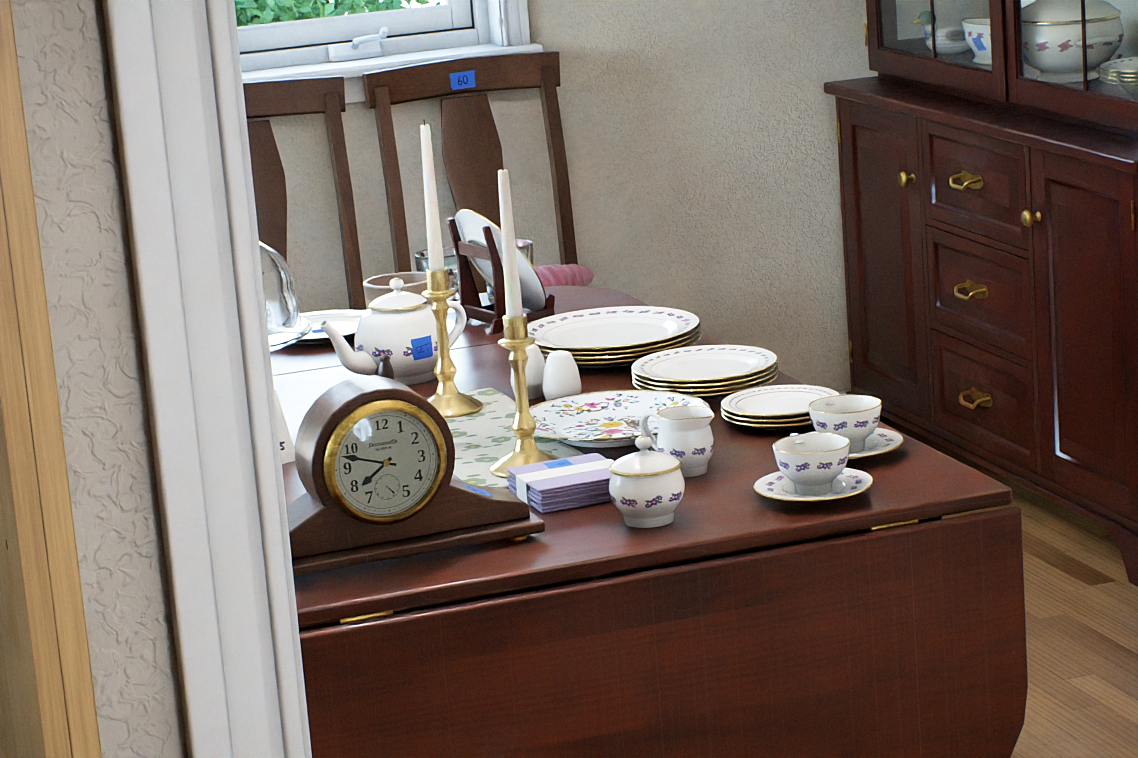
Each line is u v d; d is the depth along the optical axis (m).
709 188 6.422
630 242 6.387
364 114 6.131
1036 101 5.632
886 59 6.283
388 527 3.246
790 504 3.357
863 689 3.321
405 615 3.126
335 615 3.116
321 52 6.161
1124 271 5.224
